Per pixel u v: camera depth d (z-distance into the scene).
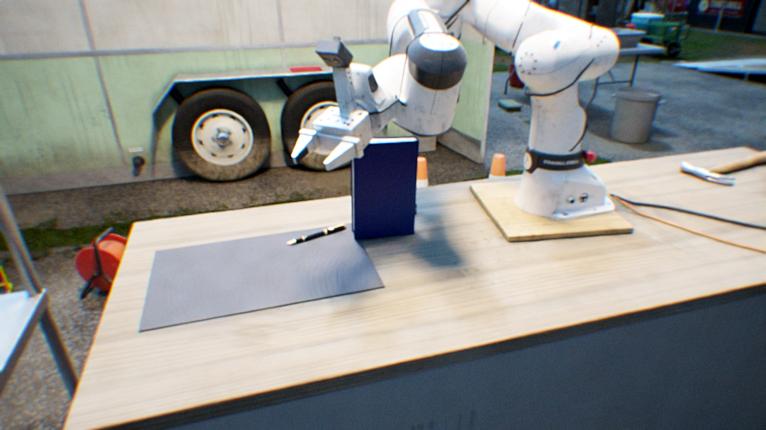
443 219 1.124
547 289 0.878
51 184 3.496
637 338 0.864
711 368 0.979
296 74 3.403
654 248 1.005
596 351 0.847
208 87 3.431
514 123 5.002
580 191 1.089
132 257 0.981
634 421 0.984
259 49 3.501
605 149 4.276
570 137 1.032
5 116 3.236
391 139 0.983
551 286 0.887
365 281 0.897
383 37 3.714
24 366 1.961
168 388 0.674
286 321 0.801
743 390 1.057
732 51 9.138
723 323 0.921
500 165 2.792
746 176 1.349
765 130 4.757
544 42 0.918
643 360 0.899
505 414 0.852
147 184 3.615
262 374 0.697
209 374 0.697
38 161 3.411
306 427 0.726
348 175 3.760
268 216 1.141
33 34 3.084
